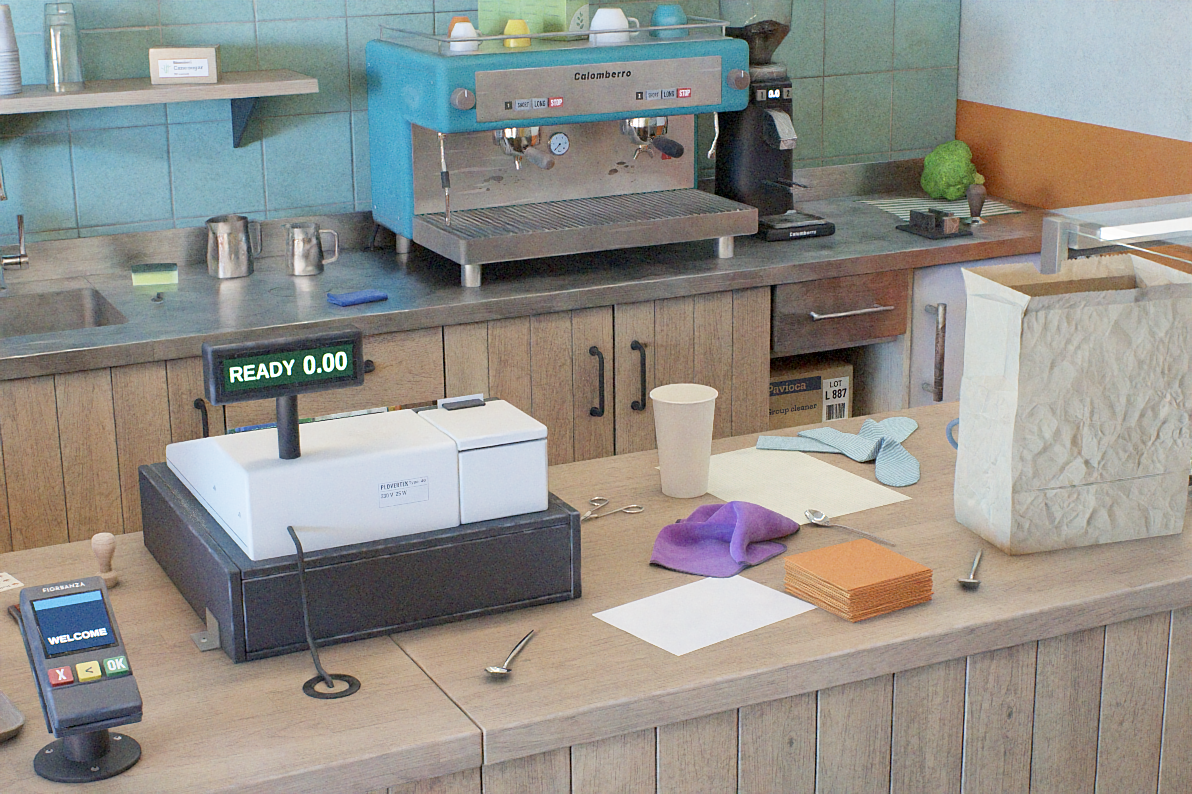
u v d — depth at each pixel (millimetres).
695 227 4004
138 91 3758
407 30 3944
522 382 3862
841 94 4716
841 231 4373
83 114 3939
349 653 2081
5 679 2026
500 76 3796
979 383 2376
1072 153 4501
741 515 2339
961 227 4401
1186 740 2378
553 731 1933
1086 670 2275
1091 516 2357
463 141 4032
